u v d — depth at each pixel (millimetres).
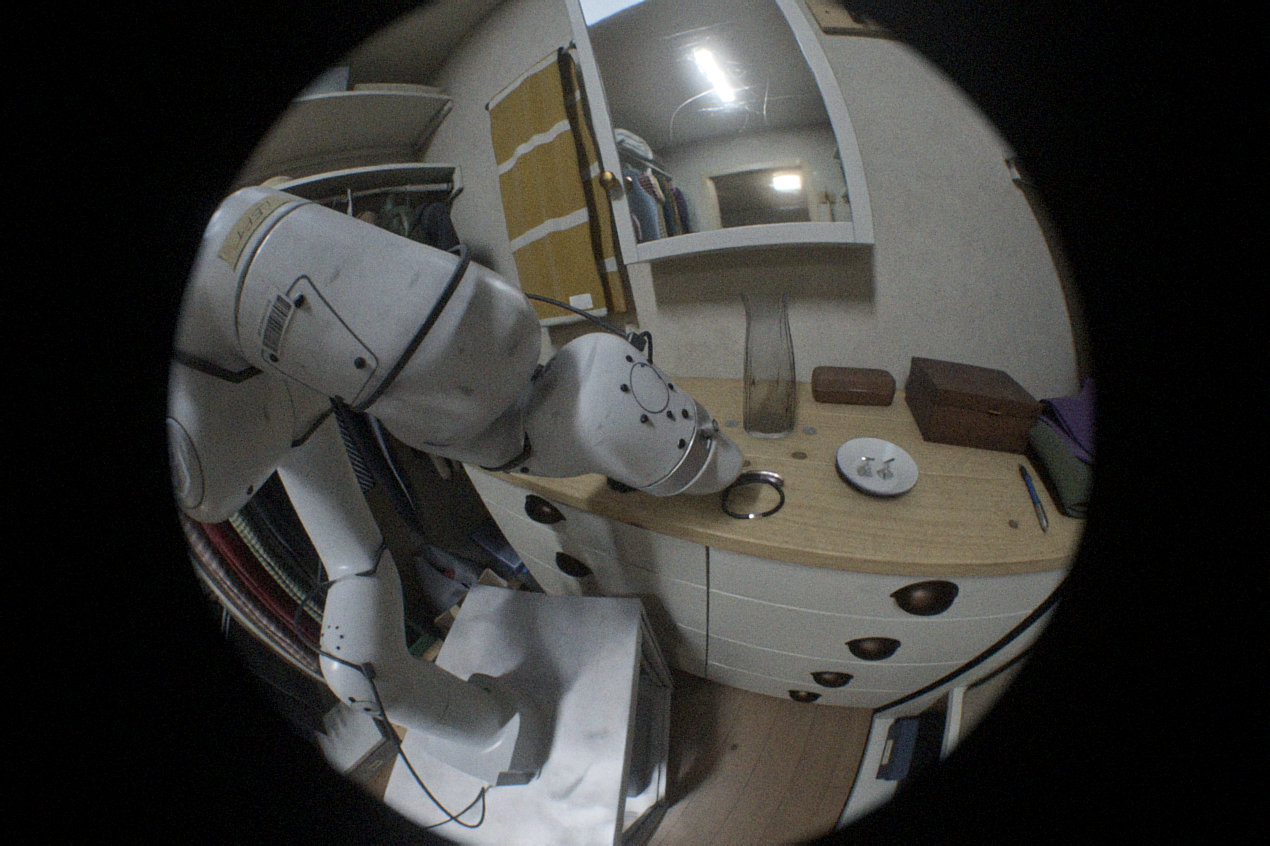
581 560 527
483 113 515
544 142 441
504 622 372
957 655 169
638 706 501
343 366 69
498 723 172
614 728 216
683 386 624
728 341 586
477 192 687
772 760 371
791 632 331
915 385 337
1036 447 134
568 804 116
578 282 593
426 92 421
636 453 154
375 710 77
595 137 467
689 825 222
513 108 407
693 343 628
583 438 141
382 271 69
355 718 329
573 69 344
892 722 281
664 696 584
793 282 460
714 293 550
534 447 176
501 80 427
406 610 686
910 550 174
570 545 513
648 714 519
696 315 593
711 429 177
